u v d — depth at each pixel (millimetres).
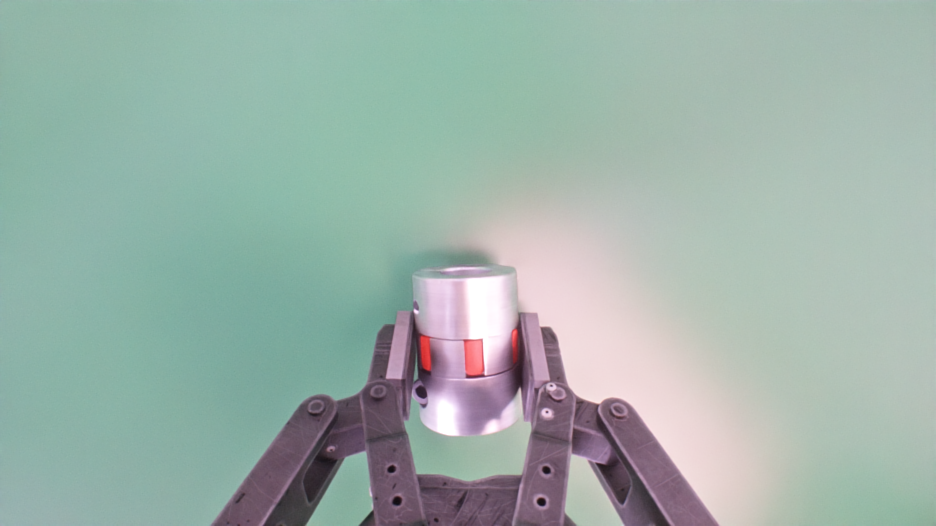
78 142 187
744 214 219
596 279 215
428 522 125
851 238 226
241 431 207
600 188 211
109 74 186
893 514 246
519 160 206
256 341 203
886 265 230
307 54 192
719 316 224
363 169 200
